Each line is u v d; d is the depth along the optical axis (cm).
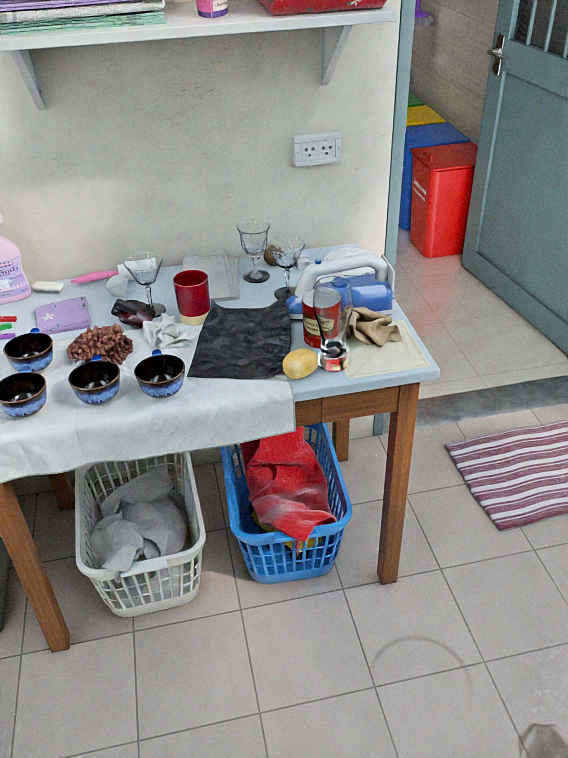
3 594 198.8
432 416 257.7
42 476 229.3
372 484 232.1
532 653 183.0
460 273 341.7
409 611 193.8
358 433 248.8
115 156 172.2
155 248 189.2
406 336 160.7
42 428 138.3
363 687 176.9
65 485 220.1
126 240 186.1
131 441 142.9
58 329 165.5
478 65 346.1
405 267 347.9
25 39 130.2
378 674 179.5
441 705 172.7
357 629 189.8
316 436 245.2
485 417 257.2
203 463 241.4
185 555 178.1
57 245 182.8
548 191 274.8
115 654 185.8
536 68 263.0
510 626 189.3
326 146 179.5
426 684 177.0
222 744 166.6
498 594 197.4
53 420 140.3
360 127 181.1
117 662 184.0
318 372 150.9
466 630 188.7
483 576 202.3
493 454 240.8
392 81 175.7
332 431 236.8
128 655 185.5
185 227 187.4
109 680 180.1
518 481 230.6
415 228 359.0
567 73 248.6
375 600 196.9
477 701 173.2
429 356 154.5
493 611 193.1
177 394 146.0
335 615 193.4
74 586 203.2
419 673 179.4
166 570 206.4
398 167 189.8
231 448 239.9
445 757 162.9
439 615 192.6
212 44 161.6
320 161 181.5
